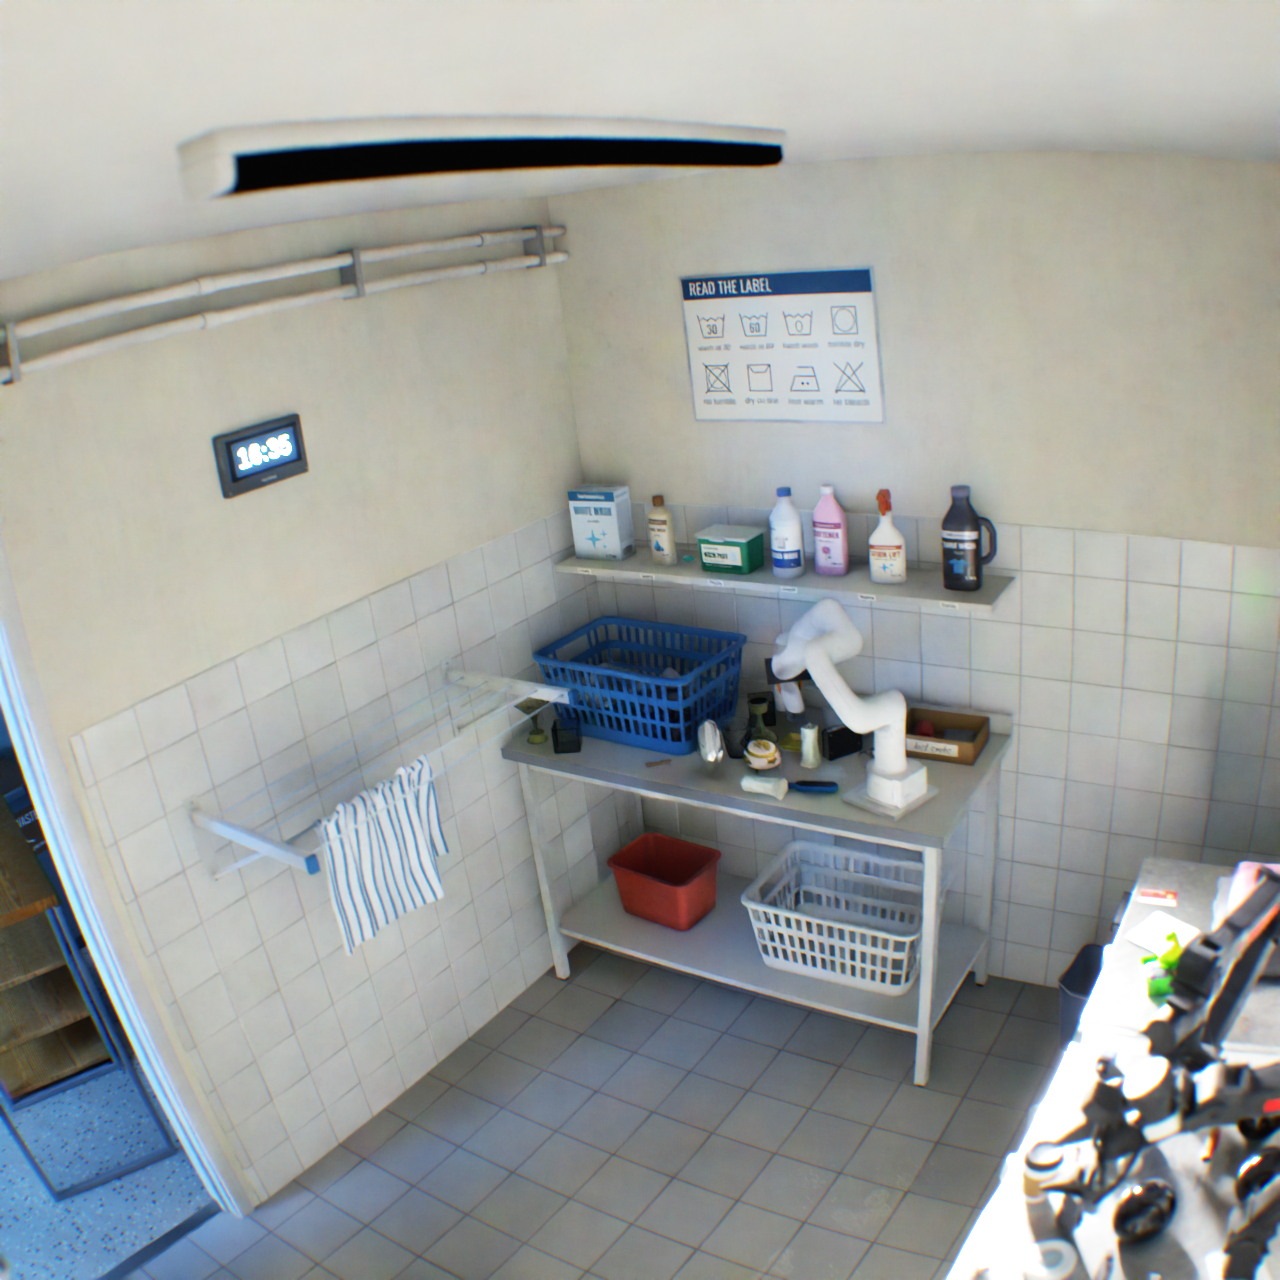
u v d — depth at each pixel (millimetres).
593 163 1419
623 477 3550
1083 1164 1443
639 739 3241
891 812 2701
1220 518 2497
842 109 1516
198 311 2374
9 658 2073
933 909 2710
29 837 3791
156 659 2398
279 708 2707
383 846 2569
